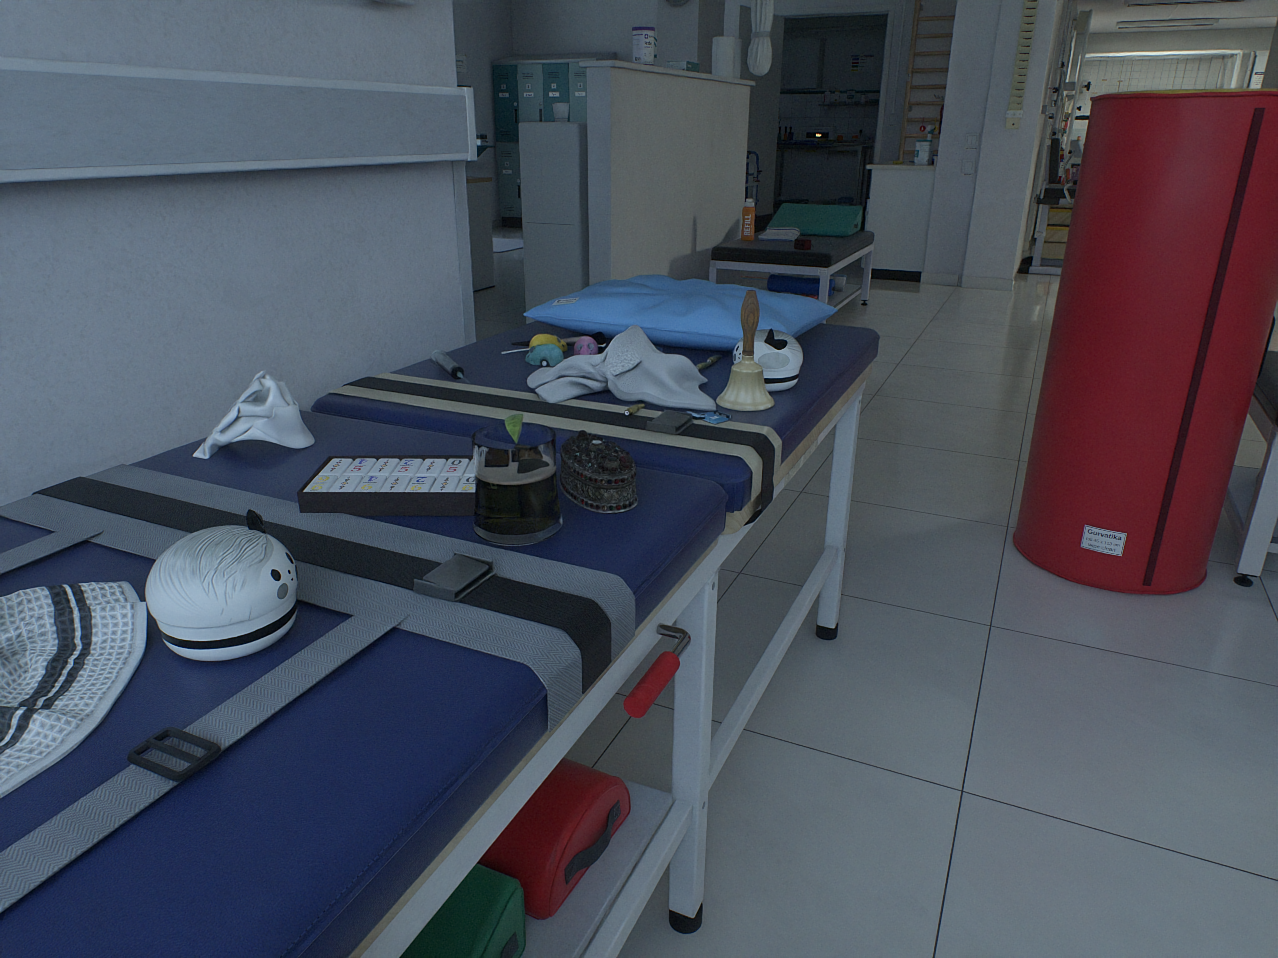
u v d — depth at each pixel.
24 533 0.848
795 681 1.812
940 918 1.269
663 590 0.841
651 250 4.592
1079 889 1.319
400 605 0.716
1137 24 12.427
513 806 0.672
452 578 0.733
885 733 1.658
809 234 5.247
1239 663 1.880
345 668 0.640
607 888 1.010
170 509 0.889
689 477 0.993
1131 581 2.143
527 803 1.005
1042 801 1.491
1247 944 1.231
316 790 0.519
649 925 1.256
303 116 1.196
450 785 0.545
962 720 1.695
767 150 8.775
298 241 1.308
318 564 0.779
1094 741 1.638
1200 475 2.045
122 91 0.965
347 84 1.259
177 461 1.031
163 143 1.018
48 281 0.990
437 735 0.568
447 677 0.628
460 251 1.664
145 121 0.994
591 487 0.896
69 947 0.420
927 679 1.821
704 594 1.041
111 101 0.955
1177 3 10.199
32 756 0.542
